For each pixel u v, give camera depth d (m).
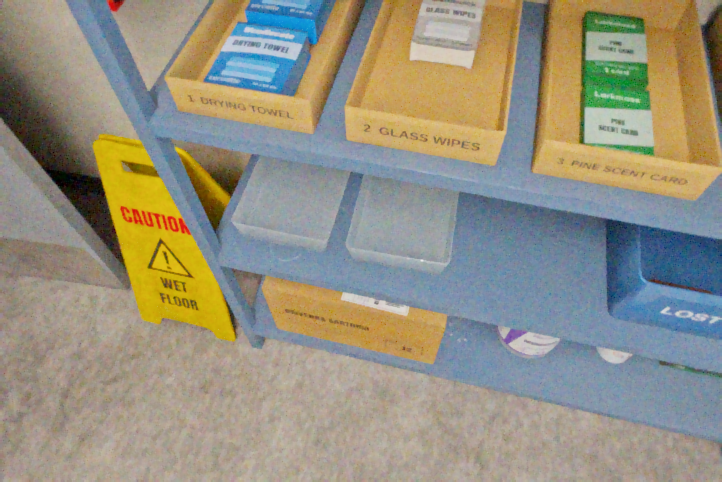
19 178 1.116
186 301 1.403
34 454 1.332
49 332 1.511
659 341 0.932
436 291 0.990
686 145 0.673
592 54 0.737
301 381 1.425
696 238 1.043
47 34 1.188
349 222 1.078
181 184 0.836
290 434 1.351
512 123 0.703
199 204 0.913
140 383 1.427
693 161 0.648
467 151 0.652
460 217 1.081
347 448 1.331
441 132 0.635
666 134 0.683
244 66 0.691
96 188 1.744
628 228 0.917
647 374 1.283
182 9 1.036
